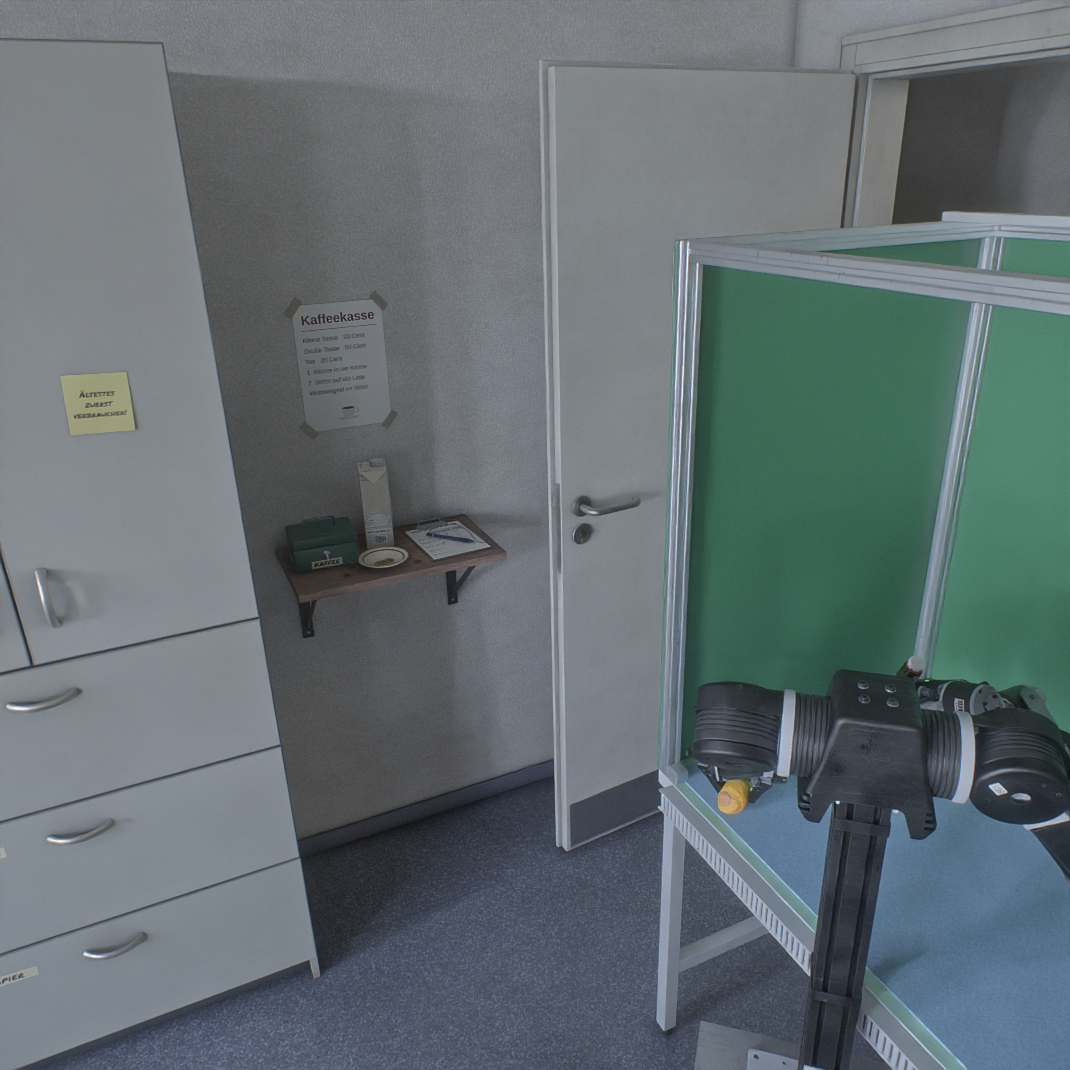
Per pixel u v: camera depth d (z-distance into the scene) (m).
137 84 1.347
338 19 1.834
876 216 2.268
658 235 1.968
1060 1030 1.181
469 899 2.354
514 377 2.289
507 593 2.513
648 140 1.877
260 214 1.899
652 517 2.237
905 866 1.460
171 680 1.698
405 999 2.076
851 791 1.003
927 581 1.863
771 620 1.710
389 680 2.445
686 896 2.343
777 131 2.032
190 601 1.661
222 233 1.880
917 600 1.880
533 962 2.162
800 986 2.080
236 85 1.797
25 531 1.497
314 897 2.375
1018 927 1.339
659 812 2.648
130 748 1.710
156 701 1.700
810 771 1.022
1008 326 1.614
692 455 1.451
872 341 1.572
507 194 2.115
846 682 1.033
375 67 1.896
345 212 1.971
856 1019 1.162
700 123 1.926
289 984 2.123
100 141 1.352
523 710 2.687
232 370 1.985
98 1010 1.883
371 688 2.429
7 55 1.269
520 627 2.574
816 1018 1.181
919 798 0.982
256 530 2.136
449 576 2.406
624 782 2.518
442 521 2.293
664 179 1.928
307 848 2.507
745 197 2.050
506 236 2.149
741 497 1.568
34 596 1.539
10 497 1.469
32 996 1.804
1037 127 3.300
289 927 2.024
